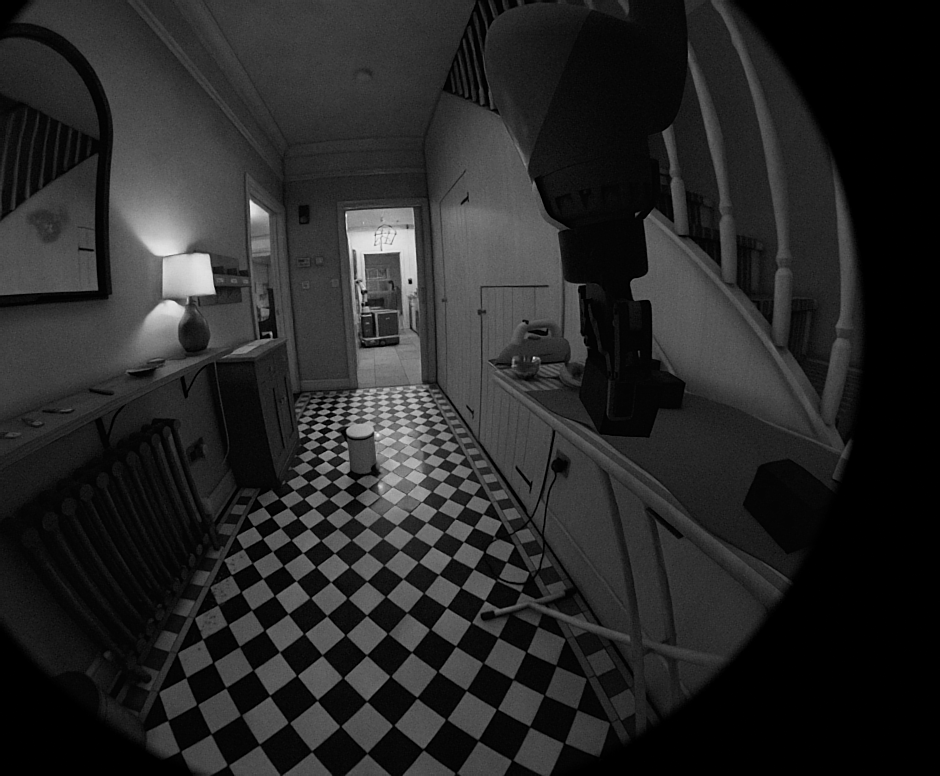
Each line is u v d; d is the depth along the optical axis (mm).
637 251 166
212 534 965
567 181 171
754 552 94
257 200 2269
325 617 718
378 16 1142
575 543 757
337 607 760
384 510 1277
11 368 388
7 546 260
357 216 5939
